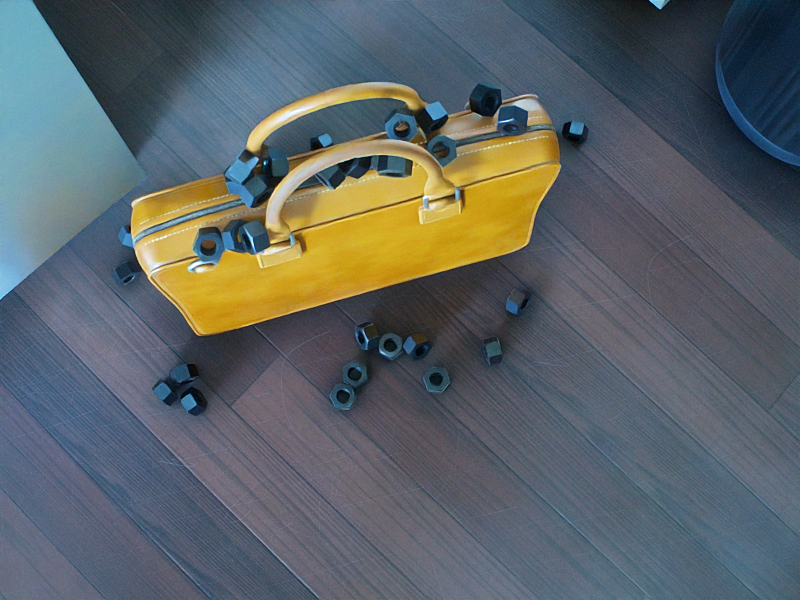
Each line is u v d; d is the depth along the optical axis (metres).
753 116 1.250
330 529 1.233
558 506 1.240
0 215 1.053
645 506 1.240
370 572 1.223
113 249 1.303
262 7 1.372
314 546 1.229
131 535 1.230
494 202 1.087
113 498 1.239
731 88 1.266
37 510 1.236
